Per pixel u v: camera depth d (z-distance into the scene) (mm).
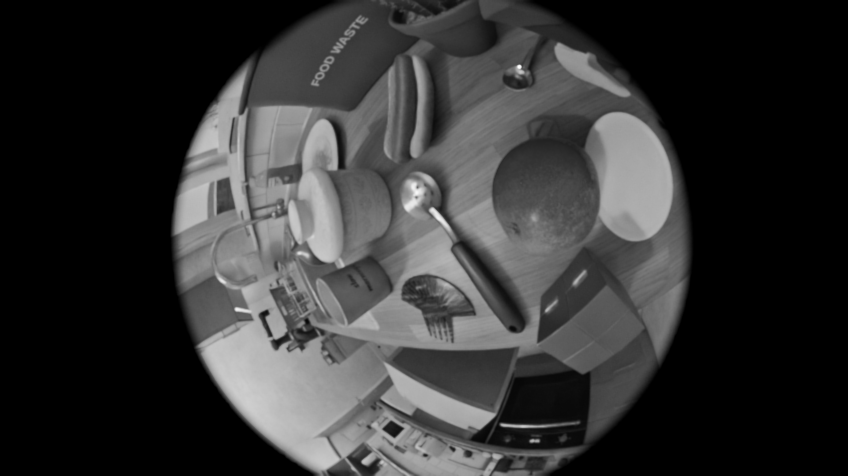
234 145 177
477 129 132
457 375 516
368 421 2243
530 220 74
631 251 82
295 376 1500
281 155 335
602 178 83
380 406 1203
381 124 183
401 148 135
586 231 67
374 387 1693
